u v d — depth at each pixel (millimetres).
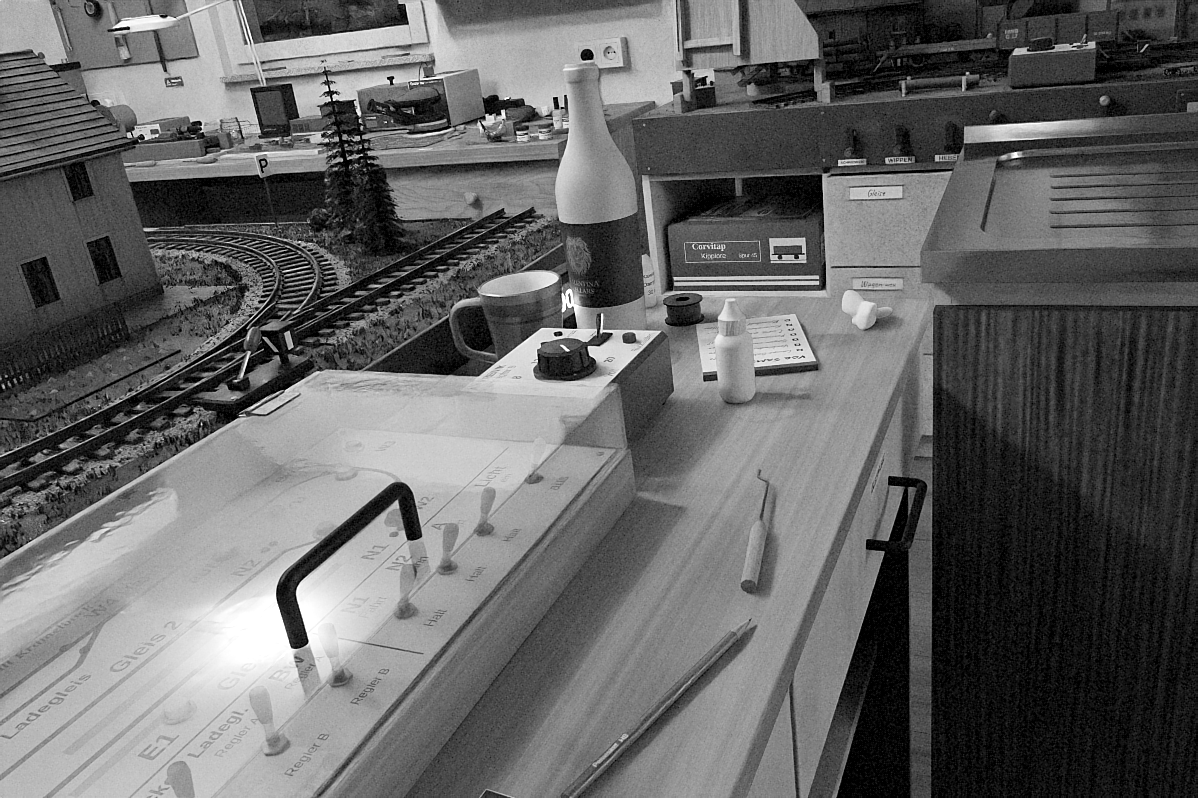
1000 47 2168
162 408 866
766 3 2111
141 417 846
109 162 1223
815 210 2408
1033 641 995
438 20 3194
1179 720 970
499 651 568
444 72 3093
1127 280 828
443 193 2695
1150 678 964
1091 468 903
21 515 722
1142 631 947
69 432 842
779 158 2213
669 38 2923
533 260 1224
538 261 1208
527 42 3104
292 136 3149
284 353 902
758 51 2148
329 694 505
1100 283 853
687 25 2193
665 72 2969
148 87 3784
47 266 1158
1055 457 911
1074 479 913
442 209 2717
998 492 945
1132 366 854
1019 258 853
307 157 2797
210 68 3632
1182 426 858
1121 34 2469
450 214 2713
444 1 3160
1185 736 974
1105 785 1030
